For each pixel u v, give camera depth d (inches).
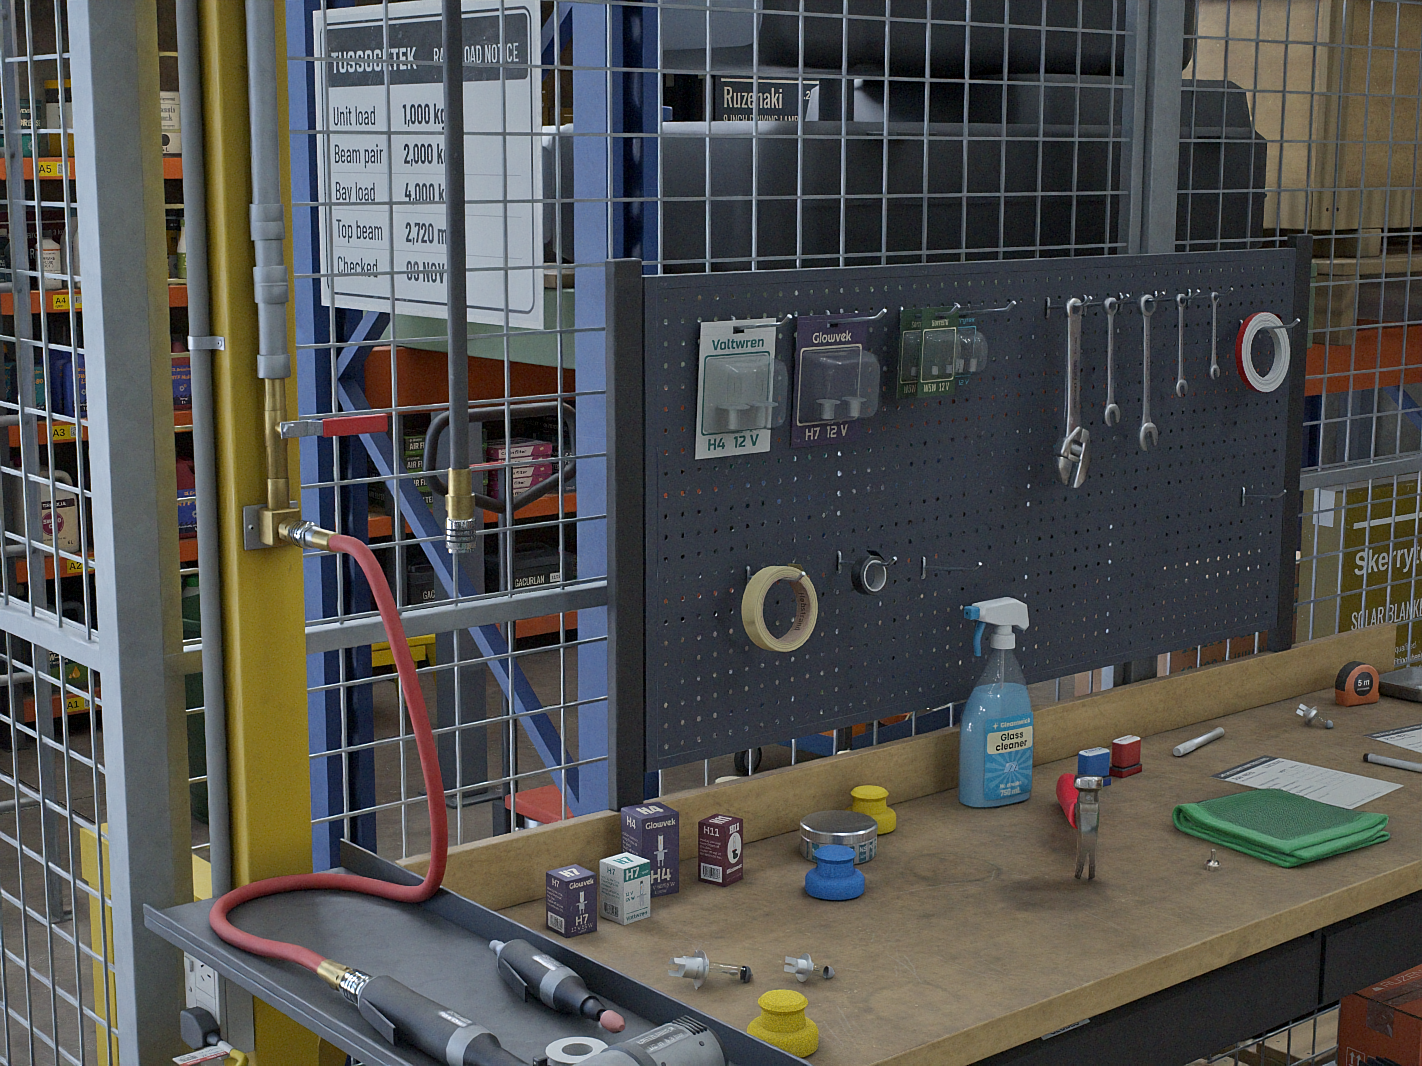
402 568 277.25
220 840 85.50
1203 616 124.07
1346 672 128.97
